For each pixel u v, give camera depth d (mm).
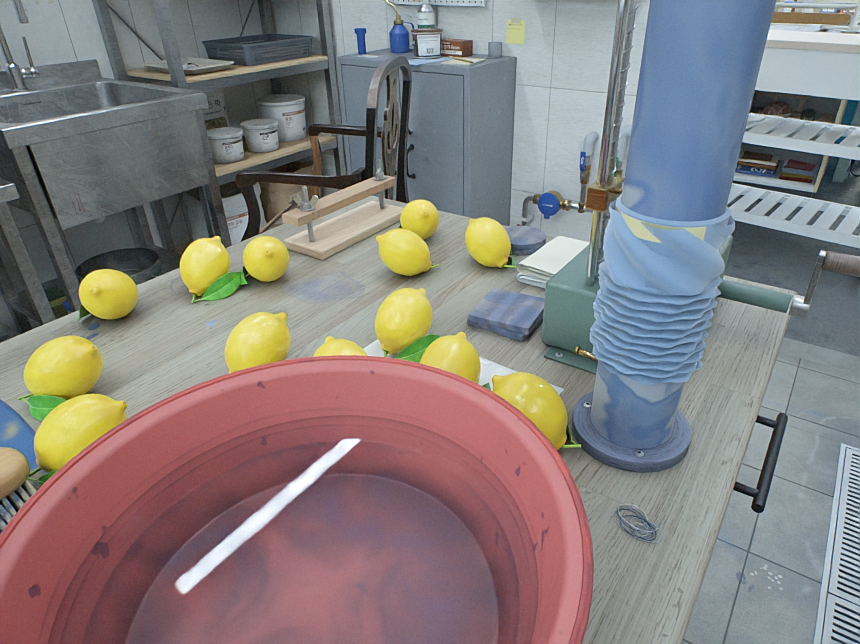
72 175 1635
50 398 580
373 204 1072
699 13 352
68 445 490
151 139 1792
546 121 2211
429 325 670
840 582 1325
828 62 2345
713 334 713
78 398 510
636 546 454
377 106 1536
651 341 463
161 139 1818
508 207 2448
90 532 371
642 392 496
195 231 2525
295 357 680
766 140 2600
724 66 363
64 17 2038
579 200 2278
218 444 449
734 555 1386
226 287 804
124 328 740
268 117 2606
